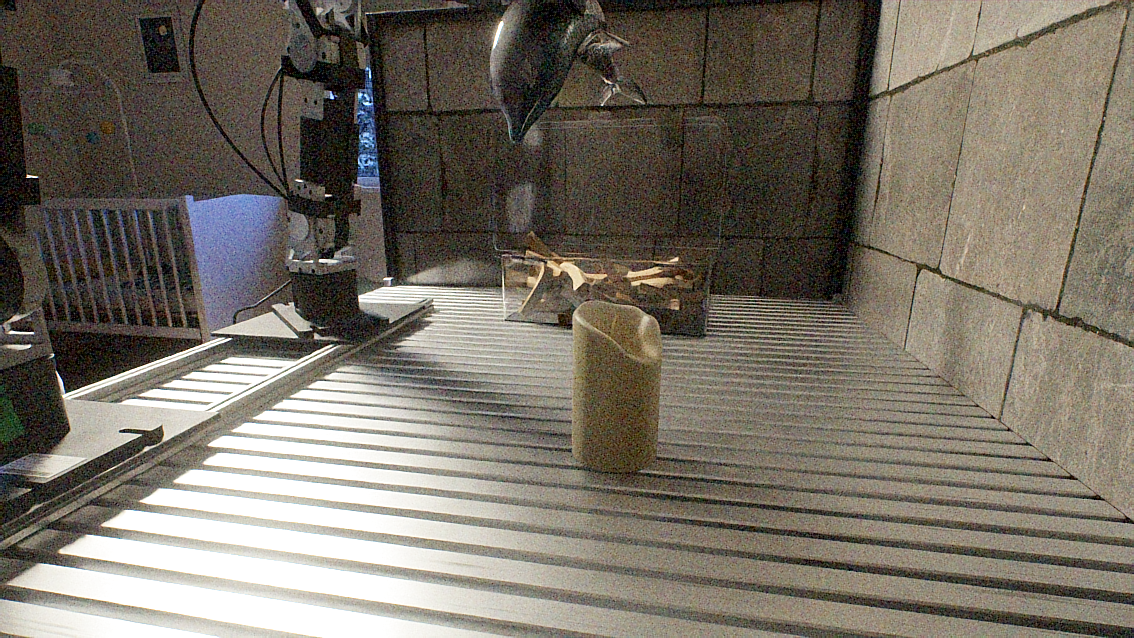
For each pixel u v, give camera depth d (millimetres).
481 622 322
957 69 702
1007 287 576
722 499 441
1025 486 456
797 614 324
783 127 1081
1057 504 431
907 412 607
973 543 385
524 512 422
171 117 2918
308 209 800
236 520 421
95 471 430
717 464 500
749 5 1040
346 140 806
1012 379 560
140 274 2880
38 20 2867
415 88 1198
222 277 2478
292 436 547
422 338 877
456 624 326
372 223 2850
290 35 741
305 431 558
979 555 381
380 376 710
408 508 428
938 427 563
